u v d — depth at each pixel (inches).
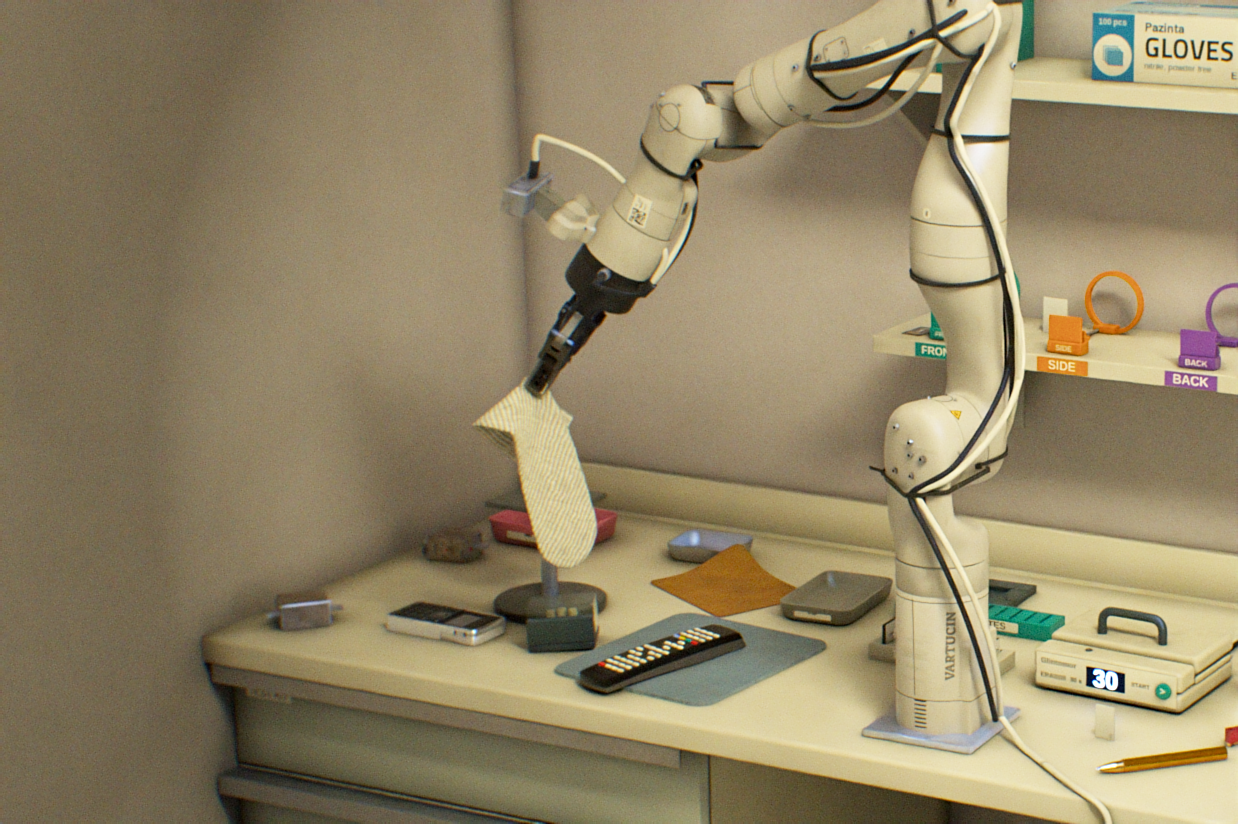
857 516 127.23
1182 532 120.61
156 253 110.25
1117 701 108.01
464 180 127.76
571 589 119.70
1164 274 118.03
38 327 105.13
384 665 111.73
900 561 102.59
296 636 115.23
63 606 108.02
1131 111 116.91
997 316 100.39
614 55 127.68
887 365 125.21
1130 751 102.77
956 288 99.11
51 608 107.47
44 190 104.63
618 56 127.60
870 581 121.01
